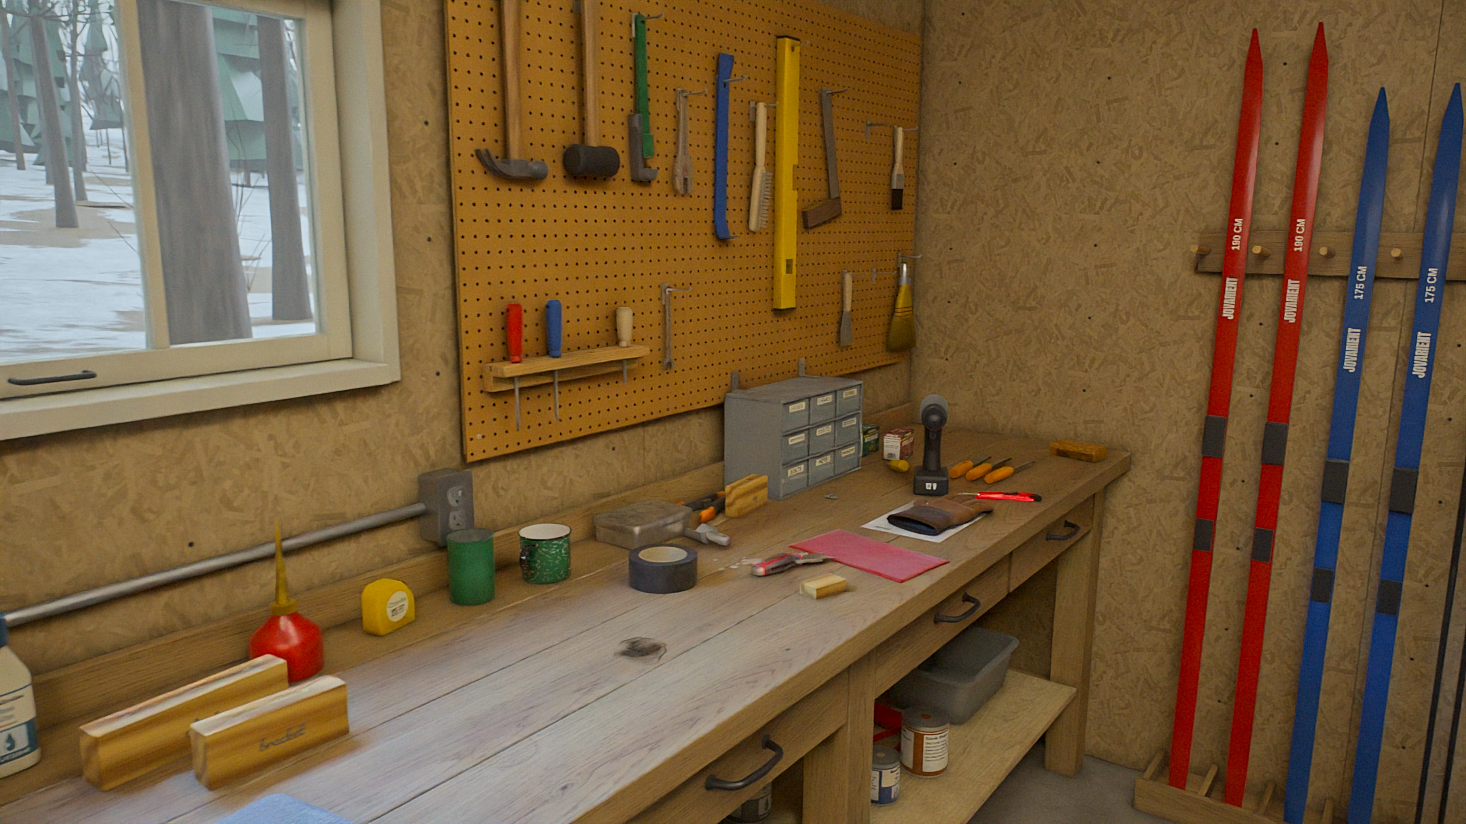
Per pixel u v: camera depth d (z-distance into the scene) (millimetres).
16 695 1089
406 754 1143
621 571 1742
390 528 1588
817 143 2428
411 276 1567
